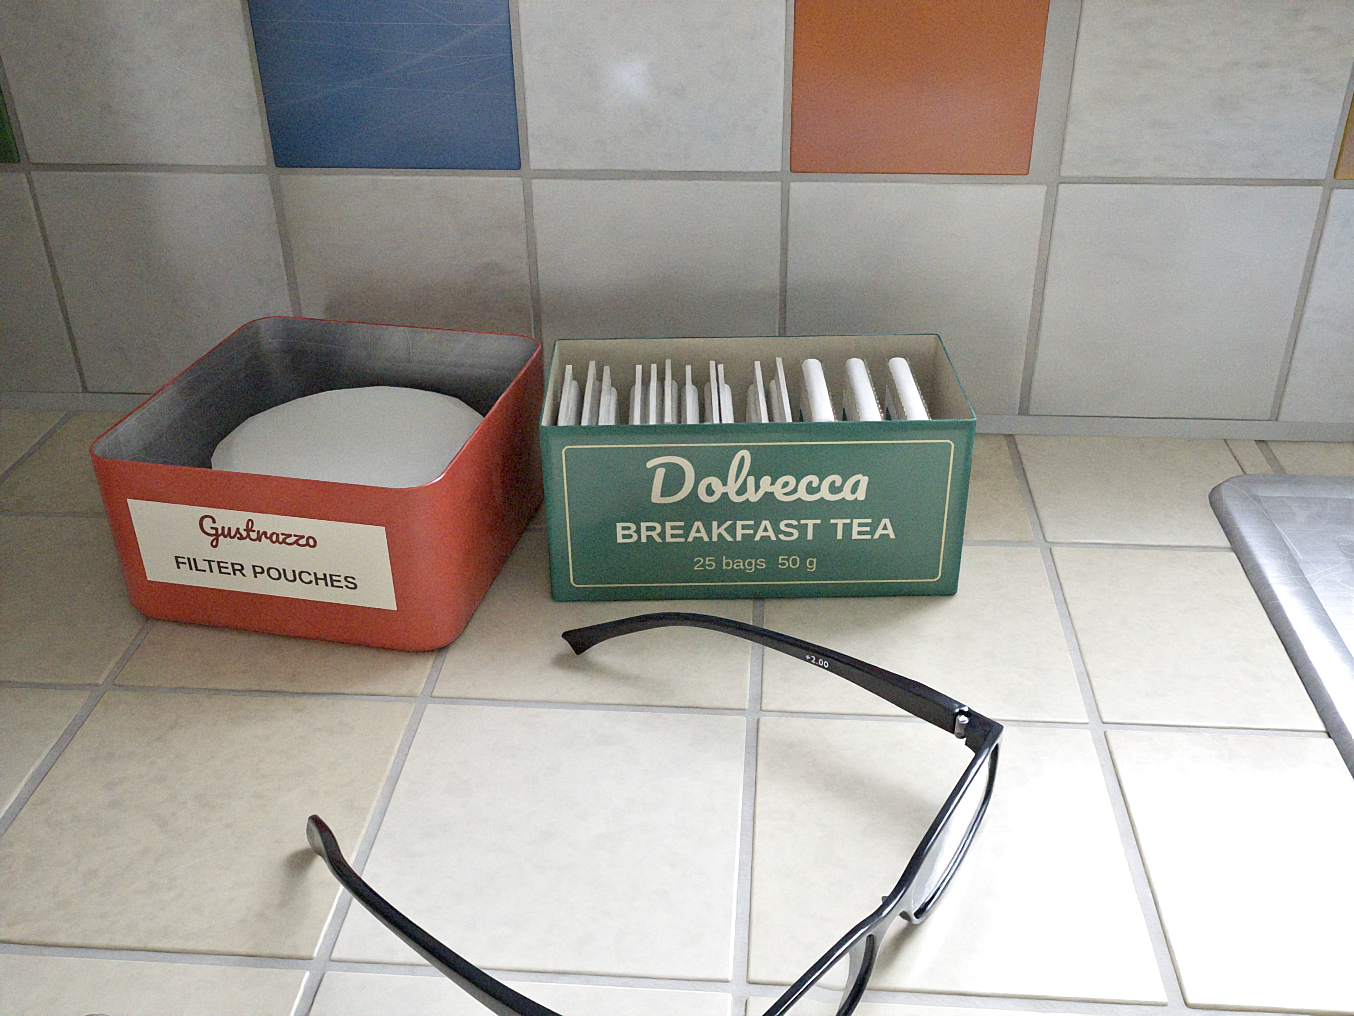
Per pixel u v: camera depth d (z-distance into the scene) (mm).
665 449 415
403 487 427
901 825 353
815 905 329
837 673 377
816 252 518
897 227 510
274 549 406
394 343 495
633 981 311
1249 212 497
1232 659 414
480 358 491
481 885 337
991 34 472
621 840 350
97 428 559
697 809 359
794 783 367
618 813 358
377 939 322
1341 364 525
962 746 380
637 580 439
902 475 420
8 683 411
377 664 416
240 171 520
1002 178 500
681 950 318
